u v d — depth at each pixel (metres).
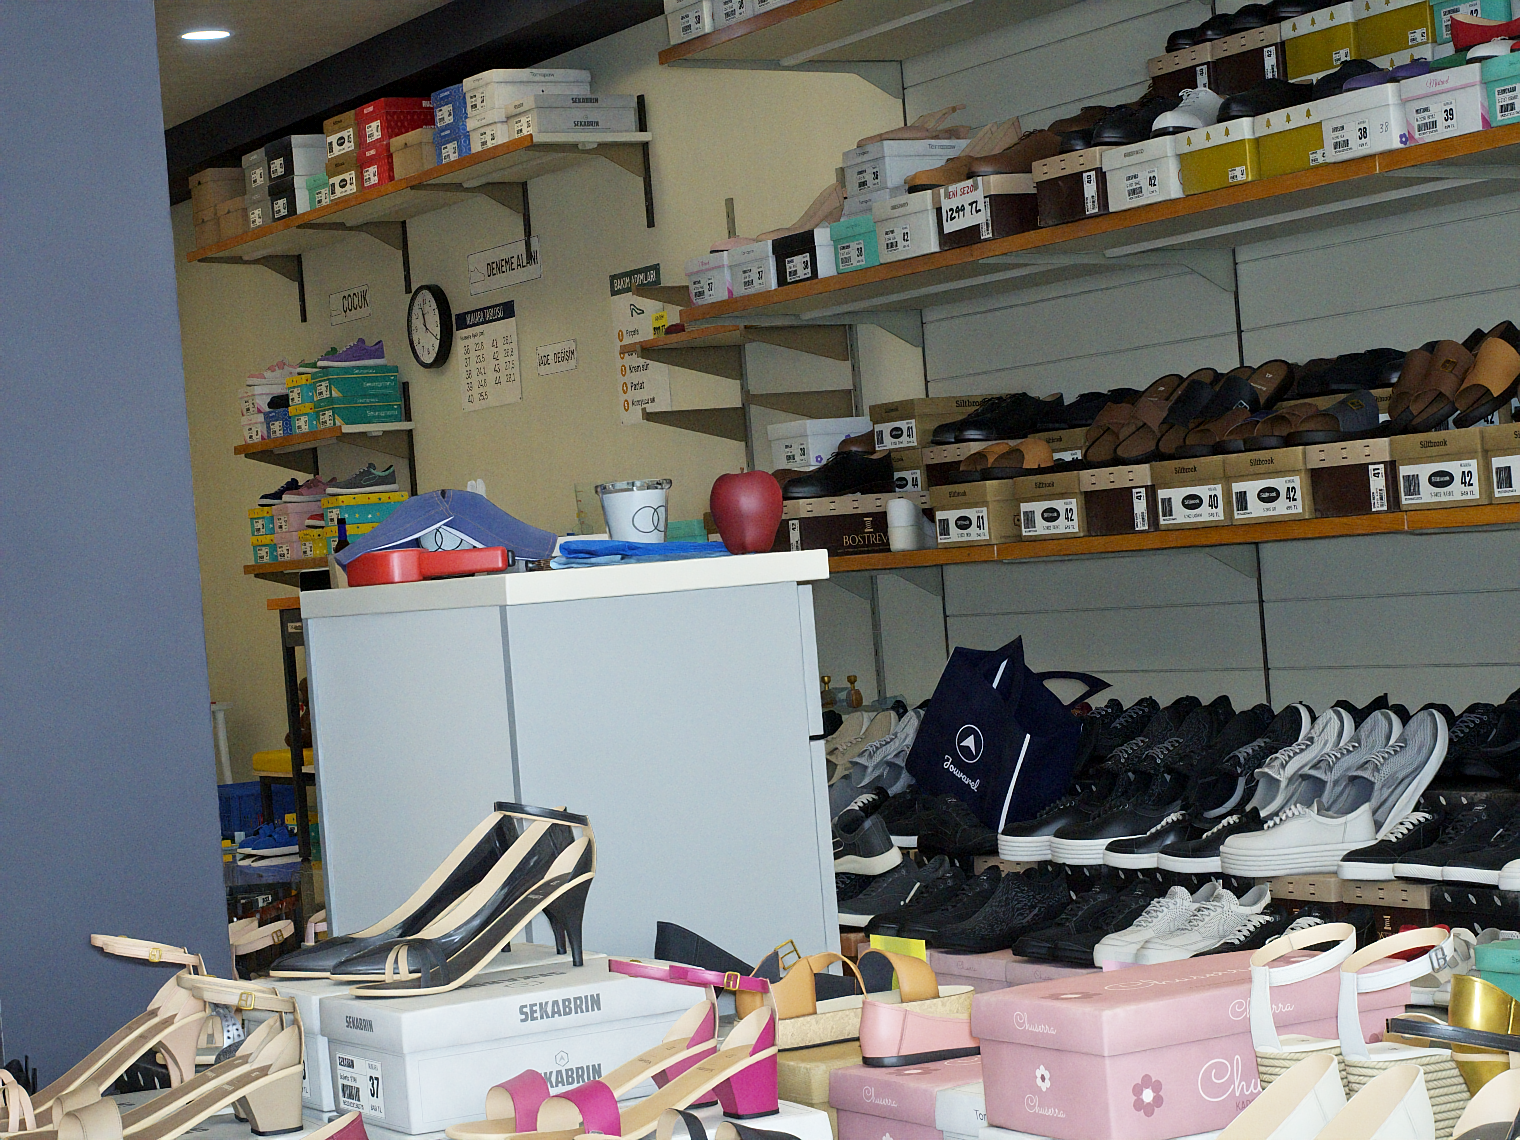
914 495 7.336
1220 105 5.865
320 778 3.901
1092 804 6.017
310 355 11.271
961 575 7.865
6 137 3.810
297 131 10.621
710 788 3.536
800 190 8.397
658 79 9.003
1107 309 7.284
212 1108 2.908
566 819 3.069
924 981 3.266
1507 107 5.234
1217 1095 2.597
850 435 7.875
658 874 3.502
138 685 3.863
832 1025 3.226
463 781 3.565
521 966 3.147
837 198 7.463
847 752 7.262
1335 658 6.697
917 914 5.906
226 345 11.946
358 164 9.880
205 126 11.081
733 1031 2.871
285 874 9.716
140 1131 2.936
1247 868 5.419
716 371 8.664
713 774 3.538
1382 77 5.571
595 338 9.435
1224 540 5.940
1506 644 6.261
